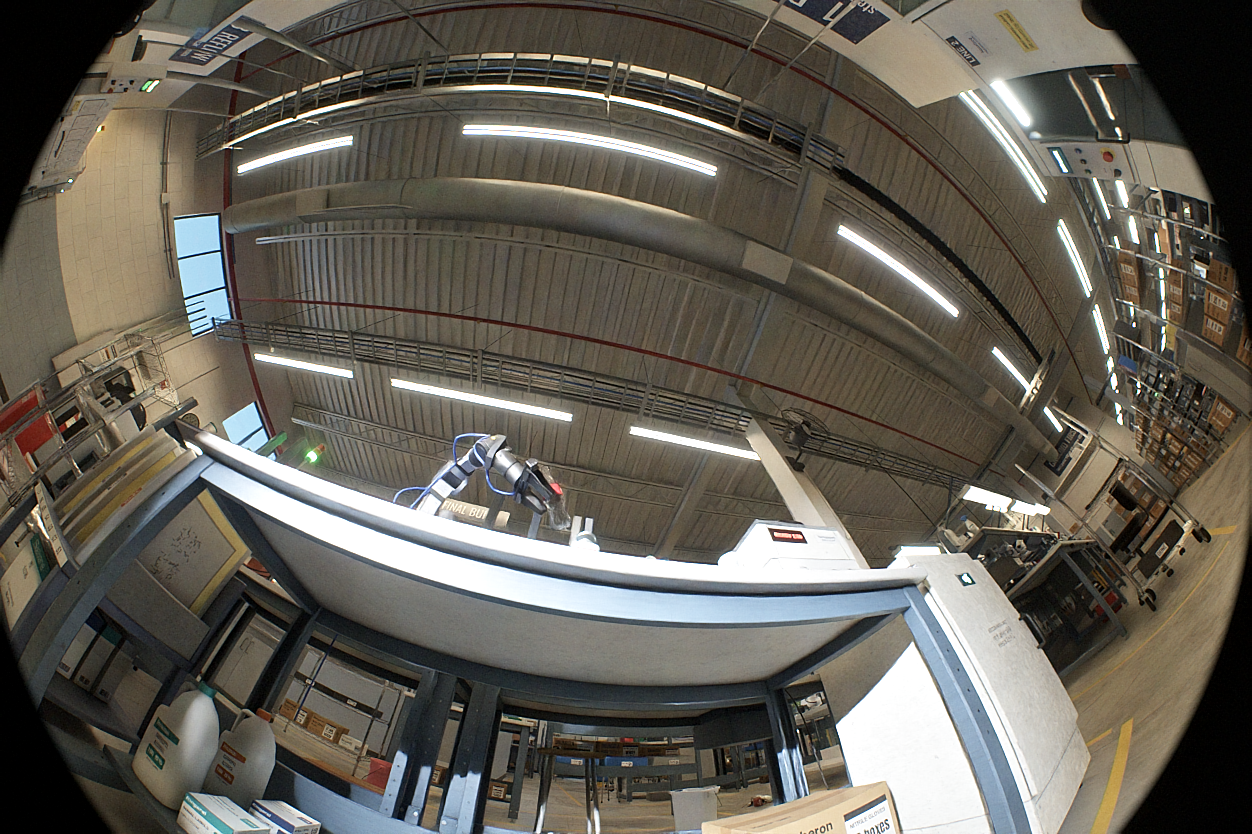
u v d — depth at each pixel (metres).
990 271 2.730
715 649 0.623
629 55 2.005
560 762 1.700
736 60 1.923
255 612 1.051
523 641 0.606
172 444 0.349
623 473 5.155
